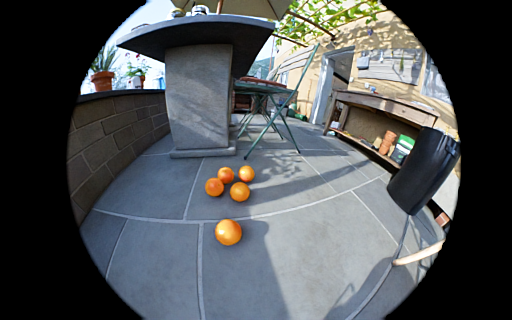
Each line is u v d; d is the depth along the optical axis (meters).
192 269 0.175
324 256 0.243
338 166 0.785
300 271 0.210
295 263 0.232
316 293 0.146
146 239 0.185
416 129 0.503
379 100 0.708
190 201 0.371
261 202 0.430
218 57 0.385
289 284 0.178
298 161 0.769
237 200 0.385
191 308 0.084
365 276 0.147
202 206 0.366
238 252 0.251
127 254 0.109
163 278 0.119
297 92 3.098
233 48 0.415
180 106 0.468
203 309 0.093
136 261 0.112
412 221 0.259
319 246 0.276
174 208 0.324
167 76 0.346
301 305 0.123
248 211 0.385
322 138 1.498
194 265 0.186
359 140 1.242
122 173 0.361
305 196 0.481
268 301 0.138
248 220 0.353
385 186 0.594
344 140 1.753
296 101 3.036
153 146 0.707
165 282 0.113
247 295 0.148
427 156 0.211
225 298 0.132
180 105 0.465
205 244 0.250
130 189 0.307
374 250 0.216
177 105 0.459
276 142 1.041
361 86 1.187
